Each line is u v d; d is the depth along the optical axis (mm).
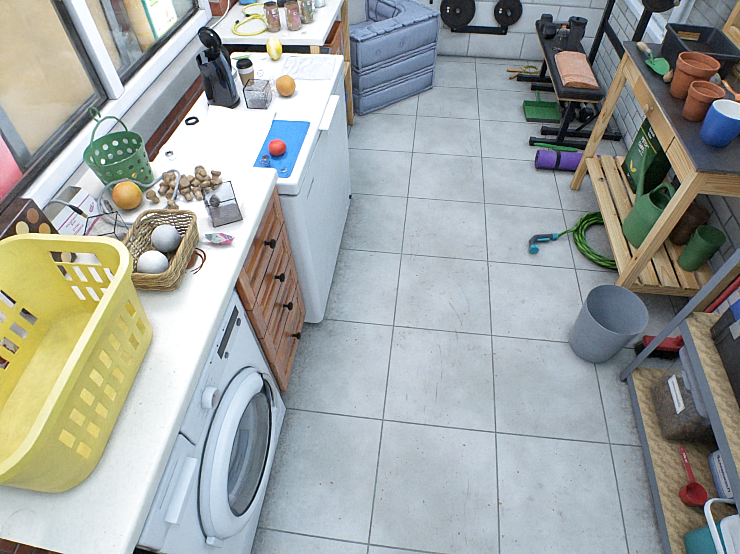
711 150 1398
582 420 1709
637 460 1604
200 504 1002
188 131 1524
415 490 1564
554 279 2155
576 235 2294
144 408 826
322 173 1696
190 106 1866
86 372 696
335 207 2036
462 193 2566
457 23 3397
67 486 715
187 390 858
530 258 2243
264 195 1210
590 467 1596
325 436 1694
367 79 2903
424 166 2731
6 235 862
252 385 1183
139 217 1049
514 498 1538
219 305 981
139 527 717
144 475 749
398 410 1754
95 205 1141
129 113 1525
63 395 620
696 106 1458
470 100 3221
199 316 958
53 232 991
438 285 2145
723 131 1351
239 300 1145
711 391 1250
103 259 834
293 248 1578
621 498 1523
